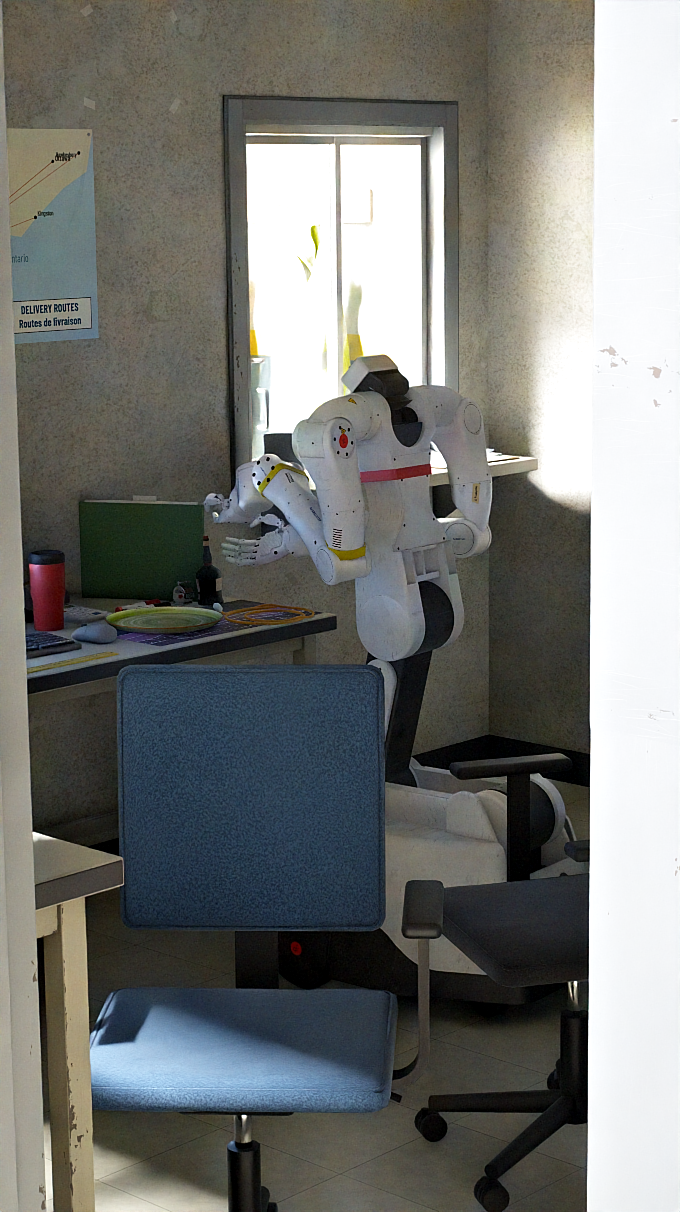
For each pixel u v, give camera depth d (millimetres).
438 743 6796
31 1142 2594
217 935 5429
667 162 1631
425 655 5048
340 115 6179
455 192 6555
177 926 3730
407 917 3397
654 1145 1763
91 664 4839
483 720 6938
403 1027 4820
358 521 4797
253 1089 3323
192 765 3692
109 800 5866
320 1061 3390
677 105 1618
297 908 3708
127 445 5774
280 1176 4101
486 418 6787
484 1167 4128
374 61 6268
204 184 5864
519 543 6779
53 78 5472
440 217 6539
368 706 3673
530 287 6621
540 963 3845
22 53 5397
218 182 5898
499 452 6784
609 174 1671
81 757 5780
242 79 5919
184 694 3684
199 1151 4211
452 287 6592
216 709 3685
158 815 3700
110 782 5861
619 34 1648
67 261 5564
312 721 3679
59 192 5522
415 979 4829
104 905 5667
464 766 4273
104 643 5053
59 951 2899
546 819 4910
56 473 5616
